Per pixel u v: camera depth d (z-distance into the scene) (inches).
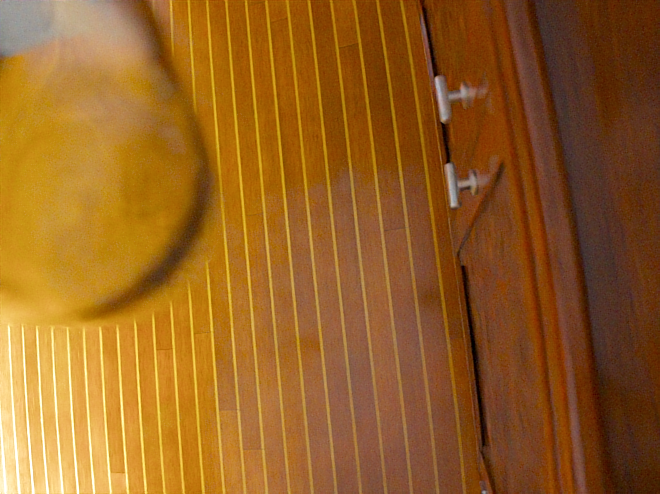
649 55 6.99
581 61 7.25
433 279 41.36
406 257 42.20
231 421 46.08
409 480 40.67
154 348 49.31
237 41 49.11
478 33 13.02
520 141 7.04
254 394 45.57
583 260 7.05
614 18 7.16
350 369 42.96
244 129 48.07
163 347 48.99
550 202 6.56
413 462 40.69
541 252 6.70
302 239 45.29
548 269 6.57
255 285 46.40
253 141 47.66
